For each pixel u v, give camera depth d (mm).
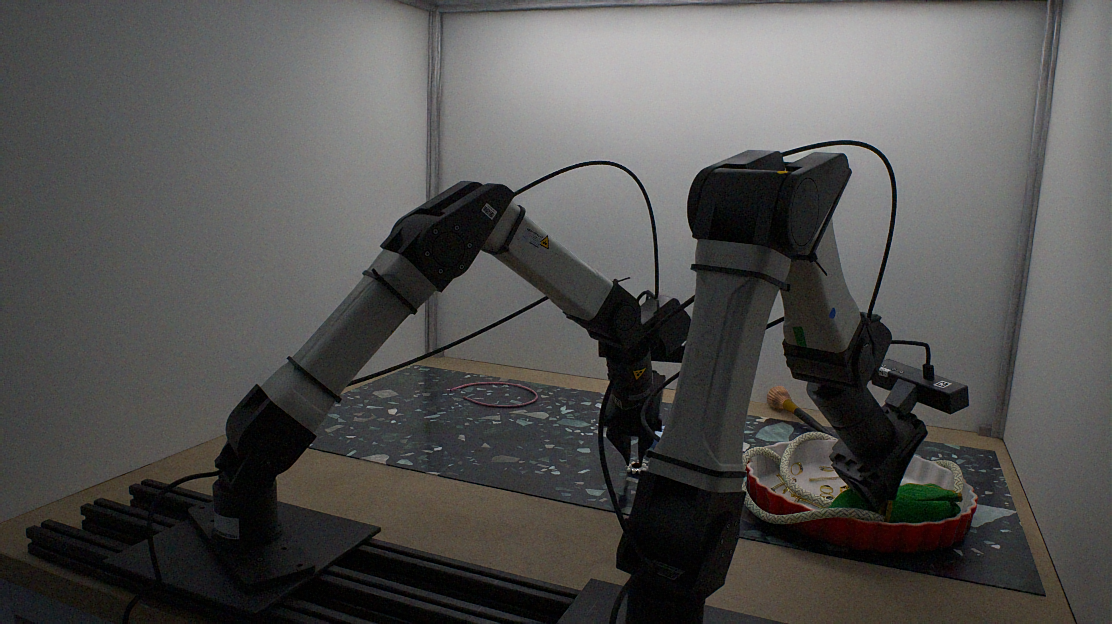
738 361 633
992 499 1095
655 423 1067
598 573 870
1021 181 1301
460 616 723
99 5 957
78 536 833
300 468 1123
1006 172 1307
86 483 1017
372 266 856
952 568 898
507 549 916
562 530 969
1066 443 930
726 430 633
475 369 1684
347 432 1269
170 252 1106
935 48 1317
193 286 1151
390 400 1443
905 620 793
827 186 662
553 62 1575
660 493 649
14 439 919
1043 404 1079
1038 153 1271
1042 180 1263
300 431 800
